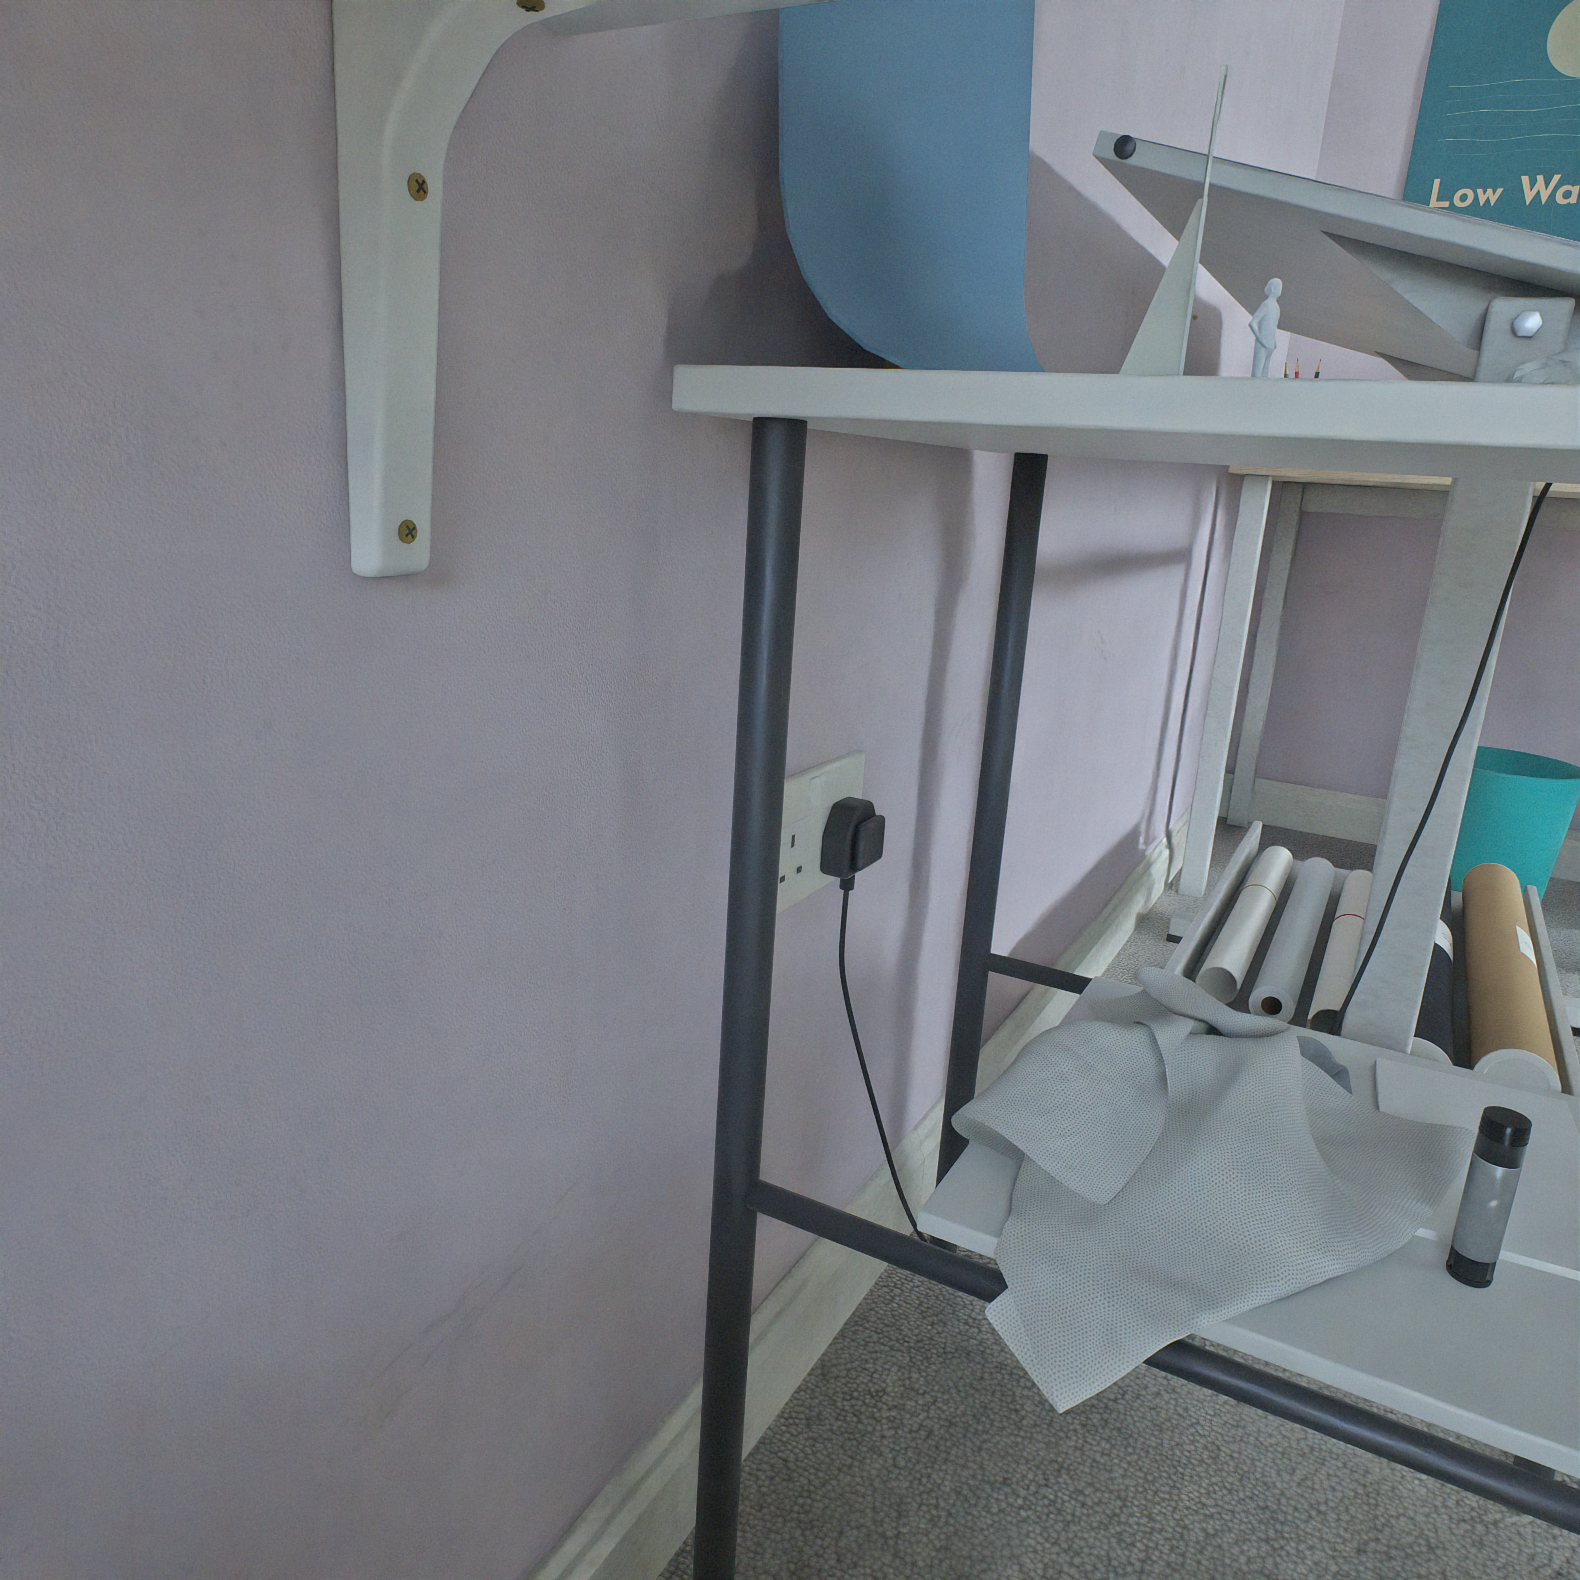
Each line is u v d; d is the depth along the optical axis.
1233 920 1.340
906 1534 0.779
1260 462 0.714
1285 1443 0.875
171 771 0.362
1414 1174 0.642
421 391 0.398
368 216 0.371
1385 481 1.756
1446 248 0.801
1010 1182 0.628
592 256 0.489
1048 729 1.259
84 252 0.313
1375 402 0.395
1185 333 0.516
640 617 0.565
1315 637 2.427
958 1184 0.623
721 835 0.673
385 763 0.438
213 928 0.385
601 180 0.486
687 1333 0.749
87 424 0.321
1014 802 1.193
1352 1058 0.794
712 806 0.658
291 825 0.406
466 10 0.343
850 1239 0.598
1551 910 2.101
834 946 0.847
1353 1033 0.934
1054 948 1.469
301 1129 0.434
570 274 0.479
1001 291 0.761
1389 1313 0.546
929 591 0.887
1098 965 1.665
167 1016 0.376
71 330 0.313
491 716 0.485
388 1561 0.524
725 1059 0.609
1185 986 0.772
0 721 0.315
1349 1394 0.927
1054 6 0.899
